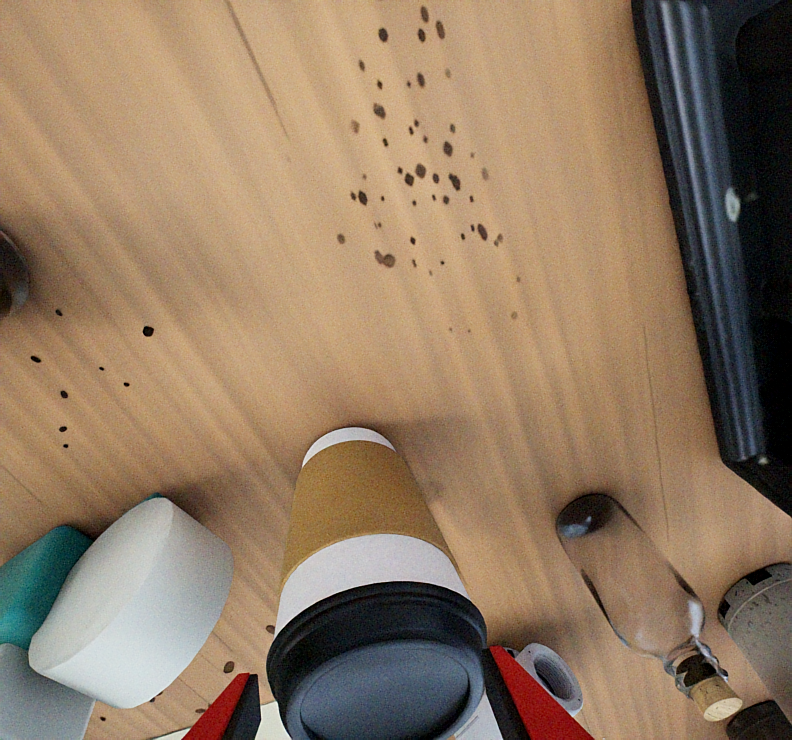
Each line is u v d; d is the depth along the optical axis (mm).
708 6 146
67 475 207
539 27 159
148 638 162
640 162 185
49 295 173
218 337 190
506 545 272
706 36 150
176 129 156
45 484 207
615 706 379
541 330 212
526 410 231
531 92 168
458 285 196
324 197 173
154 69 148
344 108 161
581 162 182
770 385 221
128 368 190
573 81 168
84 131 152
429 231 184
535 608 303
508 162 177
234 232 173
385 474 181
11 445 197
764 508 295
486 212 185
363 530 150
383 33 153
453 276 194
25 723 168
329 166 168
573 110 173
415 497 178
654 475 265
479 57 160
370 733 141
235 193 168
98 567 189
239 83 153
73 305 176
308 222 176
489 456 240
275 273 182
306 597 136
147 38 144
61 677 159
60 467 205
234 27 146
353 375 207
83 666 156
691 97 160
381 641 122
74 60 144
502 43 160
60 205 160
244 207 170
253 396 204
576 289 206
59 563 201
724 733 433
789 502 227
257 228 174
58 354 183
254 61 151
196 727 96
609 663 348
